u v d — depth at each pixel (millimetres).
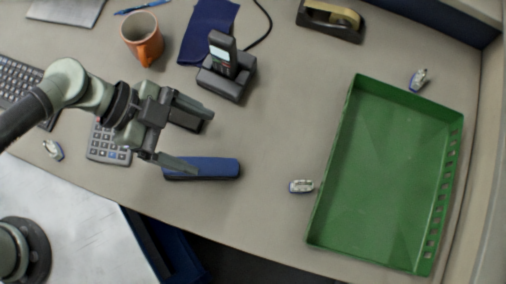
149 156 540
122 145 529
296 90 801
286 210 742
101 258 775
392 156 762
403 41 832
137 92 520
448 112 738
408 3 798
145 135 524
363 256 714
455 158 704
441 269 706
